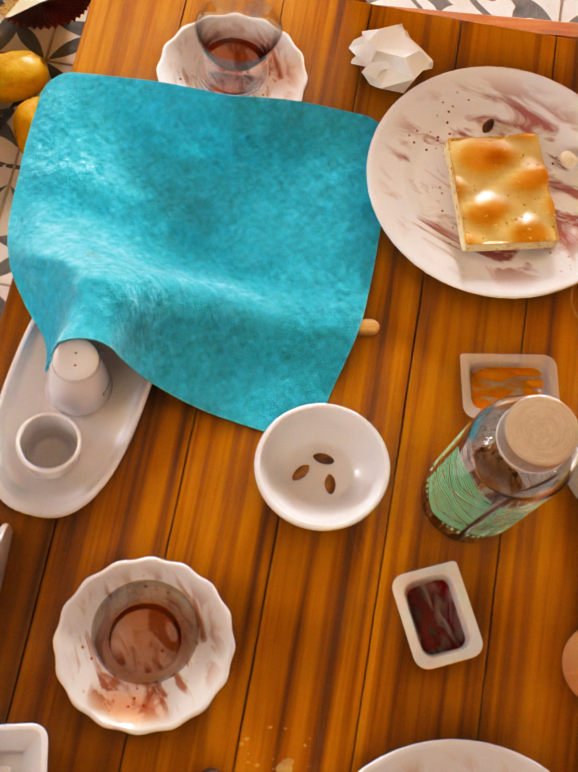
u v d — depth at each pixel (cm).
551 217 112.6
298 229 112.9
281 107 114.6
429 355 109.6
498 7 212.3
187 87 113.9
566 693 99.9
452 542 103.7
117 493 103.0
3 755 94.4
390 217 112.1
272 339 108.1
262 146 114.5
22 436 99.3
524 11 212.5
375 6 122.6
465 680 99.7
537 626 101.7
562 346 110.9
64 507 100.7
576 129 117.6
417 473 105.6
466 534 100.7
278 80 117.7
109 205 111.6
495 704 99.2
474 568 103.0
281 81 117.6
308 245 112.4
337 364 108.0
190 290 105.9
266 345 107.9
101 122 115.3
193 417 105.9
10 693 96.6
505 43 122.3
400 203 113.2
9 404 104.3
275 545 102.5
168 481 103.7
